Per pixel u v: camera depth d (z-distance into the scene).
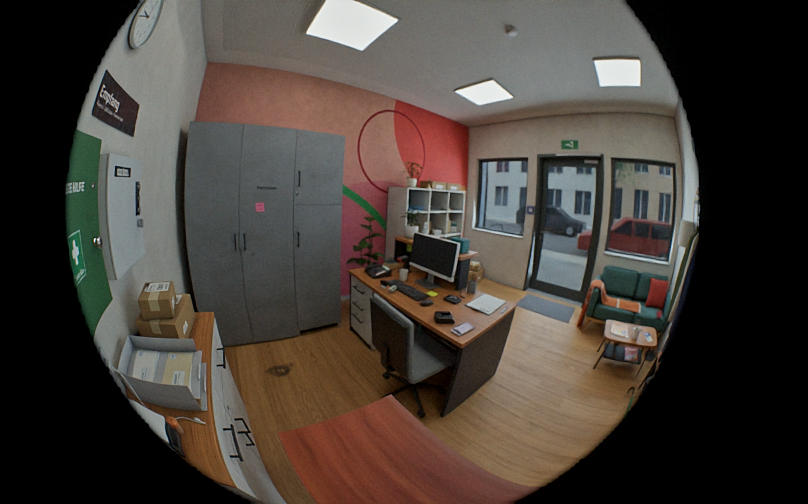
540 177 3.249
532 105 2.748
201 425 0.299
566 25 1.010
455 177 4.218
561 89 2.045
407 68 2.317
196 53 1.278
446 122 3.957
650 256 1.623
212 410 0.393
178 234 1.484
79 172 0.145
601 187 2.319
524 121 3.346
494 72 2.116
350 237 3.071
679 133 0.839
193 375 0.440
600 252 2.321
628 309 1.428
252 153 1.744
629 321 1.331
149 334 0.492
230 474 0.175
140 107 0.616
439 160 3.922
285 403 1.219
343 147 2.230
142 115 0.662
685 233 0.653
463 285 1.905
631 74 1.027
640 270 1.700
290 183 1.969
